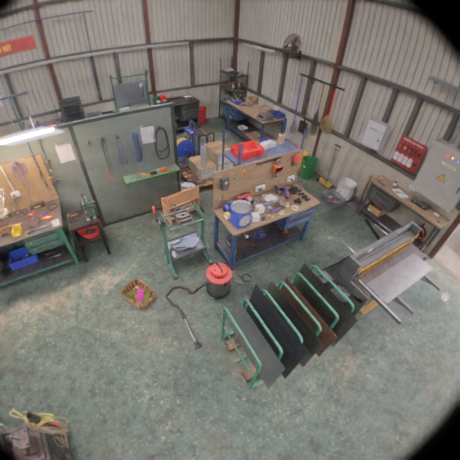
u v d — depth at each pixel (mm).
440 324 3349
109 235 4631
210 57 7406
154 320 3480
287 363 2784
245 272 4059
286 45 5288
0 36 4797
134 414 2664
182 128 7608
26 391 2753
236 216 3438
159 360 3102
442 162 3459
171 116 4067
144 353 3160
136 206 4828
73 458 2305
